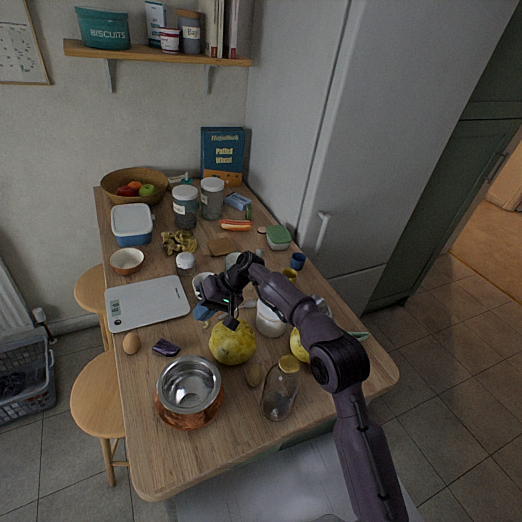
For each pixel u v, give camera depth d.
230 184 1.530
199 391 0.736
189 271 1.020
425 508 1.384
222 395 0.684
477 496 1.444
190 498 0.729
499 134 1.483
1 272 1.398
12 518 1.208
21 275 1.519
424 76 0.975
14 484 1.285
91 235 1.544
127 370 0.760
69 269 1.608
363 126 0.997
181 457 0.633
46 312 1.711
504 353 2.106
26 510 1.229
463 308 2.398
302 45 0.994
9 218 1.338
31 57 1.050
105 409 0.941
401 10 0.813
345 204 1.194
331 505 0.751
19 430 1.432
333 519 0.694
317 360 0.437
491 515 1.395
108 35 0.970
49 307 1.699
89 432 0.894
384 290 2.008
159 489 0.589
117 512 1.252
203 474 0.616
